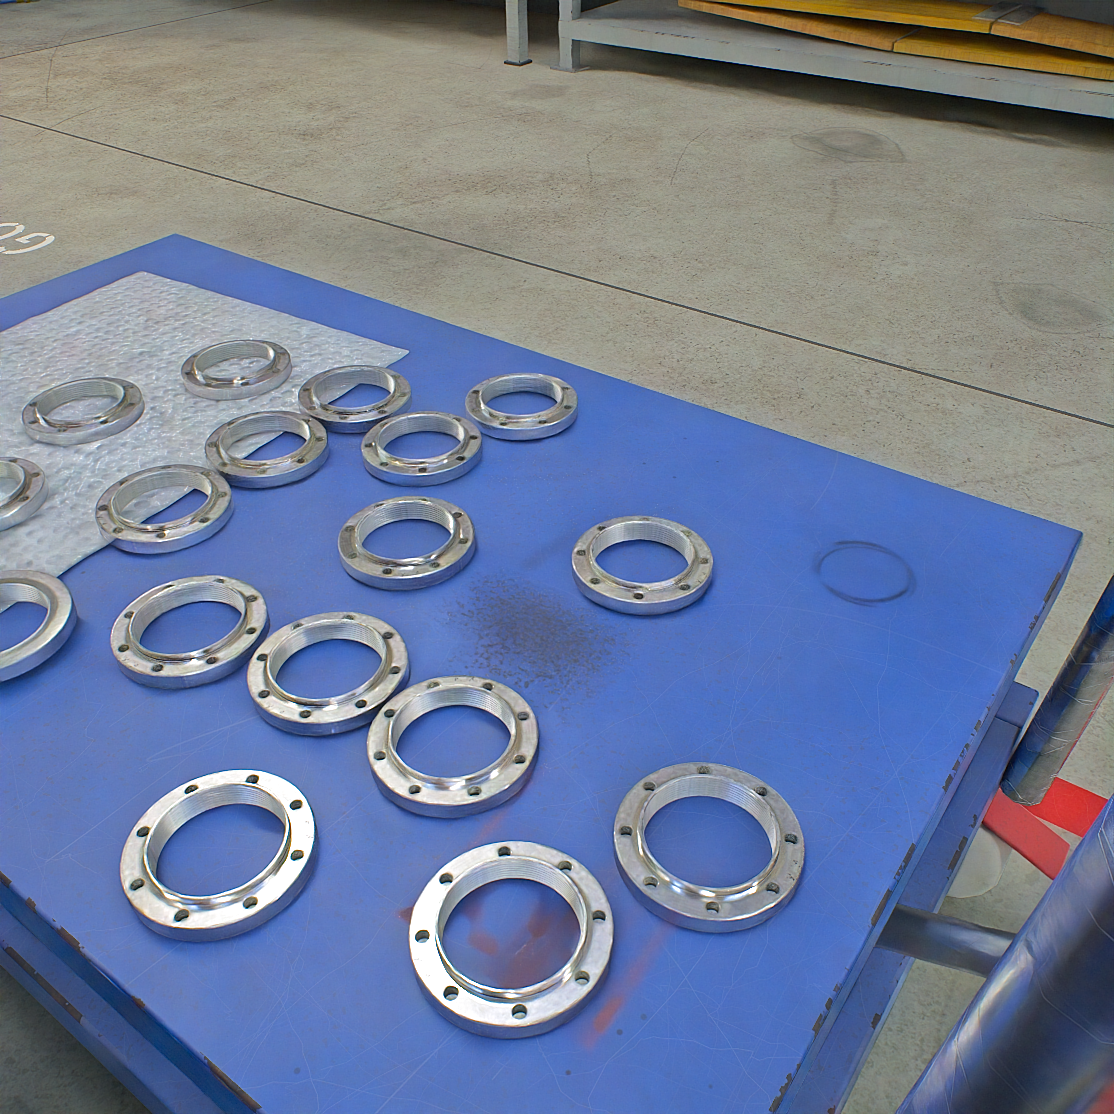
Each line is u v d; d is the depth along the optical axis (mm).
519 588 561
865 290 1591
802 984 380
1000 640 524
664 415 705
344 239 1783
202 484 629
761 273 1647
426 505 602
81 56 2897
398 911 406
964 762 479
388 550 589
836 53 2309
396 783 443
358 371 732
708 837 431
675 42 2486
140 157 2161
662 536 586
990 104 2401
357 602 553
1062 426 1268
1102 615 550
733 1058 359
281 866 410
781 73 2652
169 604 547
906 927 476
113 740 478
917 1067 656
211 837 434
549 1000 365
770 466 653
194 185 2016
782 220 1830
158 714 490
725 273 1648
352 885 415
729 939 394
